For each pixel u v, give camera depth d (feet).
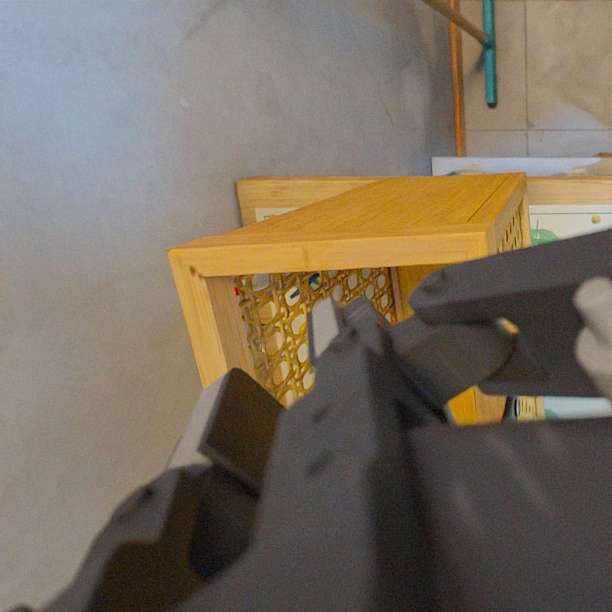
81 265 0.808
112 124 0.864
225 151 1.153
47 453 0.755
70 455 0.790
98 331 0.838
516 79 3.751
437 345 0.249
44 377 0.751
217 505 0.225
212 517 0.220
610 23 3.644
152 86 0.948
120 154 0.880
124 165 0.888
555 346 0.214
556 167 2.923
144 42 0.930
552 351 0.217
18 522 0.715
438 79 3.131
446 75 3.346
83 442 0.812
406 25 2.489
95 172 0.833
